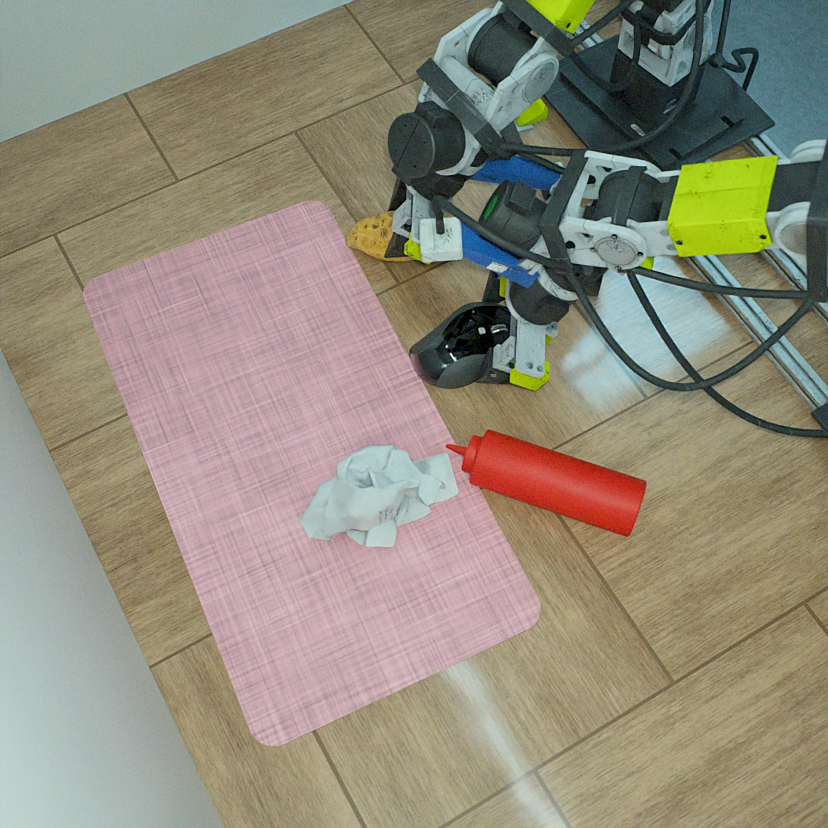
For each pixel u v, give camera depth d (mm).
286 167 1222
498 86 917
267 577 995
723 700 946
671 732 933
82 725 510
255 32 1304
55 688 491
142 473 1045
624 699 946
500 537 1014
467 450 1008
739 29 2403
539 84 948
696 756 924
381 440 1061
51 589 628
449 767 919
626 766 920
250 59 1299
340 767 919
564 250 889
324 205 1195
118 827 473
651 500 1034
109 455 1054
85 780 455
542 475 987
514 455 994
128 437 1063
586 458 1054
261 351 1108
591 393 1088
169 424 1068
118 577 996
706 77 1253
